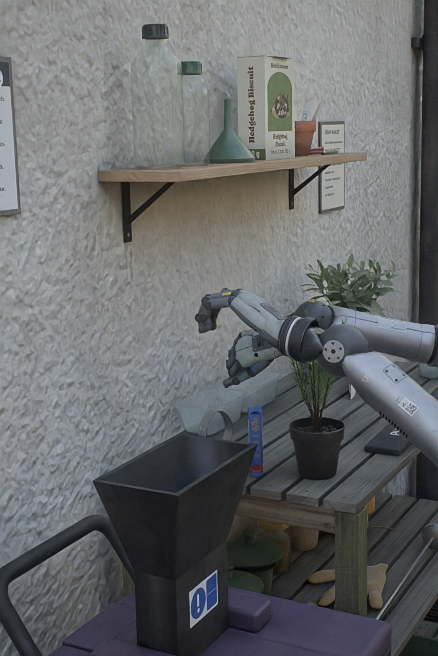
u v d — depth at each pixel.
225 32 2.026
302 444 1.616
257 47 2.156
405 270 3.171
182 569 1.268
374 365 1.350
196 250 1.986
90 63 1.635
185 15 1.885
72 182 1.615
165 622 1.279
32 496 1.582
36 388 1.571
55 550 1.434
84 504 1.709
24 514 1.568
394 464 1.695
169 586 1.265
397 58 2.957
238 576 1.820
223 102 2.040
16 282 1.510
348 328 1.380
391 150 2.970
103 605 1.783
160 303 1.880
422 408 1.321
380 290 2.257
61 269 1.605
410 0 3.021
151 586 1.279
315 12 2.412
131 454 1.829
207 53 1.968
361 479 1.627
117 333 1.760
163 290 1.886
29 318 1.544
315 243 2.515
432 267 3.174
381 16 2.812
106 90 1.679
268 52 2.204
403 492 3.320
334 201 2.588
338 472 1.662
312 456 1.614
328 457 1.616
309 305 1.807
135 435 1.836
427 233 3.157
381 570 2.045
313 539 2.175
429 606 1.928
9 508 1.534
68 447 1.657
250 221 2.186
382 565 2.066
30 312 1.545
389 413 1.340
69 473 1.664
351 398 2.100
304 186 2.340
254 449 1.366
